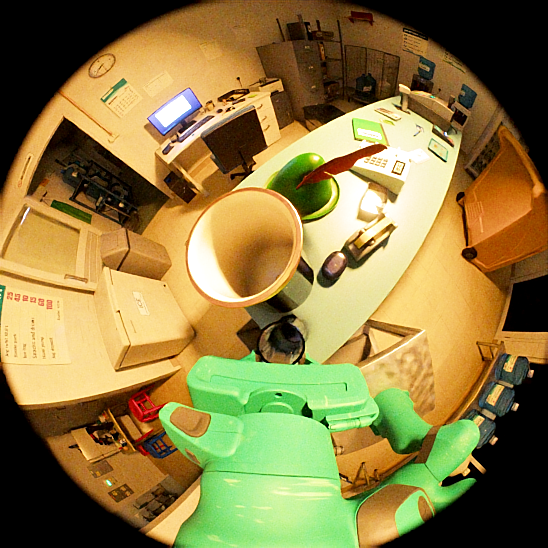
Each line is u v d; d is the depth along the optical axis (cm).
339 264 37.9
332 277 38.0
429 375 34.8
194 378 12.9
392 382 38.9
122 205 197.4
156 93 61.3
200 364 15.9
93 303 92.7
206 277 17.1
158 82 50.5
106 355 77.0
